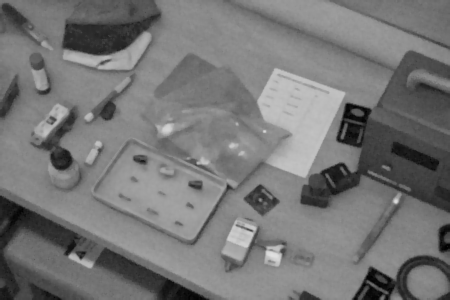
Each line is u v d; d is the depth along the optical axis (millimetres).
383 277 1550
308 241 1630
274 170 1704
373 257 1615
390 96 1582
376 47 1804
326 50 1848
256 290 1581
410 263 1610
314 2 1791
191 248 1620
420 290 1584
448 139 1539
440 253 1620
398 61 1804
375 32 1773
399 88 1591
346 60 1836
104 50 1813
